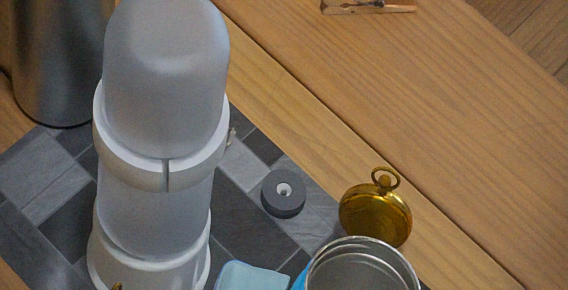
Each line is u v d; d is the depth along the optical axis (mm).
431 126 1059
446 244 1006
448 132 1058
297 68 1072
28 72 983
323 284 796
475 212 1024
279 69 1070
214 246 980
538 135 1068
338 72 1075
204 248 936
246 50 1075
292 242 989
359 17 1106
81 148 1008
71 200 984
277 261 980
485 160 1049
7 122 1014
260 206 1001
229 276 889
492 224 1020
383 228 969
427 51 1097
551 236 1021
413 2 1118
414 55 1093
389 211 958
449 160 1045
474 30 1114
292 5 1104
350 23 1102
